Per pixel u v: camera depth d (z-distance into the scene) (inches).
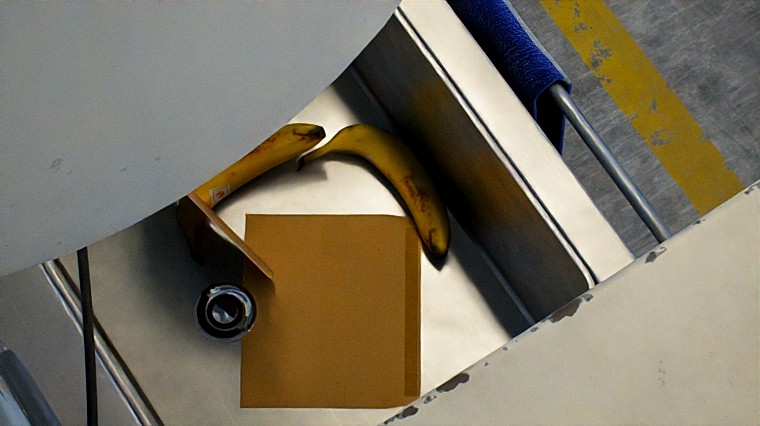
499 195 75.13
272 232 82.28
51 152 28.37
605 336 44.55
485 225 79.54
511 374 44.29
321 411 79.74
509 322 80.85
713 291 44.85
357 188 82.91
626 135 108.39
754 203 45.54
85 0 25.28
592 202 71.69
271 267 81.77
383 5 31.22
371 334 80.78
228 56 29.12
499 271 81.44
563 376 44.26
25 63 25.73
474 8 76.81
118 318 81.19
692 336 44.51
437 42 73.90
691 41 110.21
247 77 30.26
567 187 71.89
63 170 29.16
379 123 83.87
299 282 81.52
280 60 30.50
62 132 28.00
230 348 80.69
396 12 74.36
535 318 80.56
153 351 80.70
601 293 44.89
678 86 109.31
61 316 70.59
